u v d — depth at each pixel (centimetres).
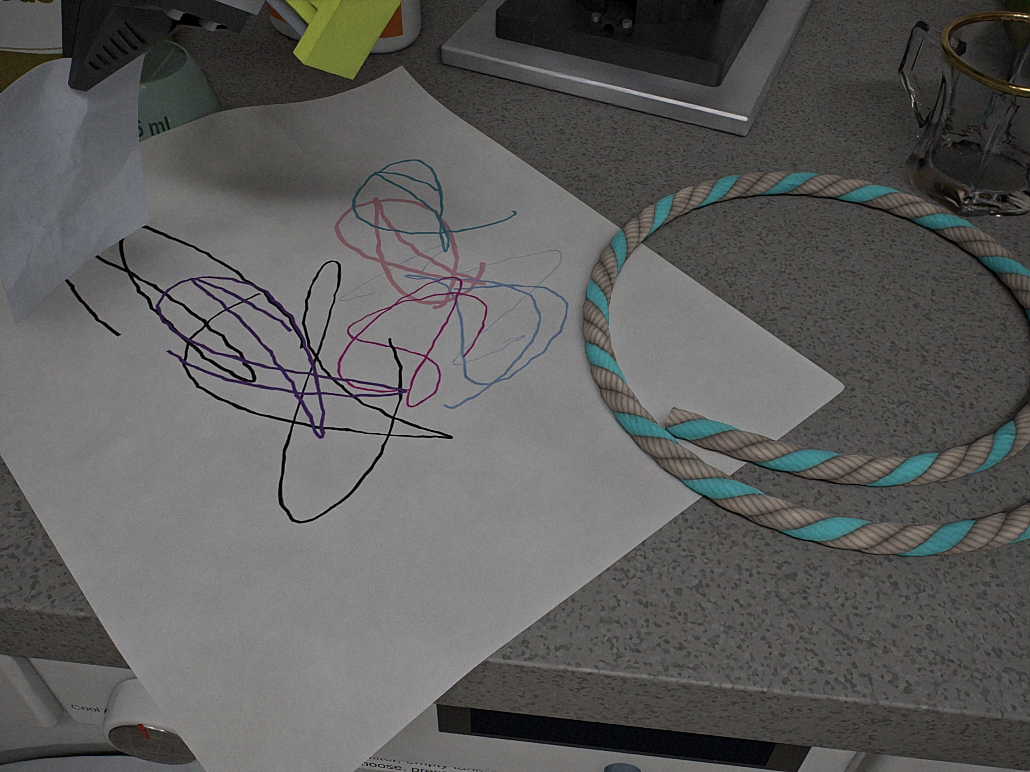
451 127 55.0
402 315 44.3
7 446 38.5
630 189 51.4
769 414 40.6
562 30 57.7
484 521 36.6
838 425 40.3
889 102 58.0
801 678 32.6
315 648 33.0
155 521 36.3
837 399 41.3
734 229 49.2
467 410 40.4
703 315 44.7
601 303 43.5
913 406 41.2
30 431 39.1
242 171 50.2
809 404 41.0
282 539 35.8
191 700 32.6
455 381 41.5
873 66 60.9
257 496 37.2
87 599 34.0
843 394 41.6
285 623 33.5
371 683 32.5
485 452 38.9
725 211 50.3
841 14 65.6
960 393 41.7
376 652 32.9
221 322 43.6
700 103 55.1
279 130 52.1
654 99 55.6
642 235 47.5
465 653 32.9
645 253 47.7
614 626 33.8
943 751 33.9
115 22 31.9
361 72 59.1
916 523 37.0
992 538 35.6
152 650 33.0
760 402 41.1
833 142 54.9
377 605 34.0
